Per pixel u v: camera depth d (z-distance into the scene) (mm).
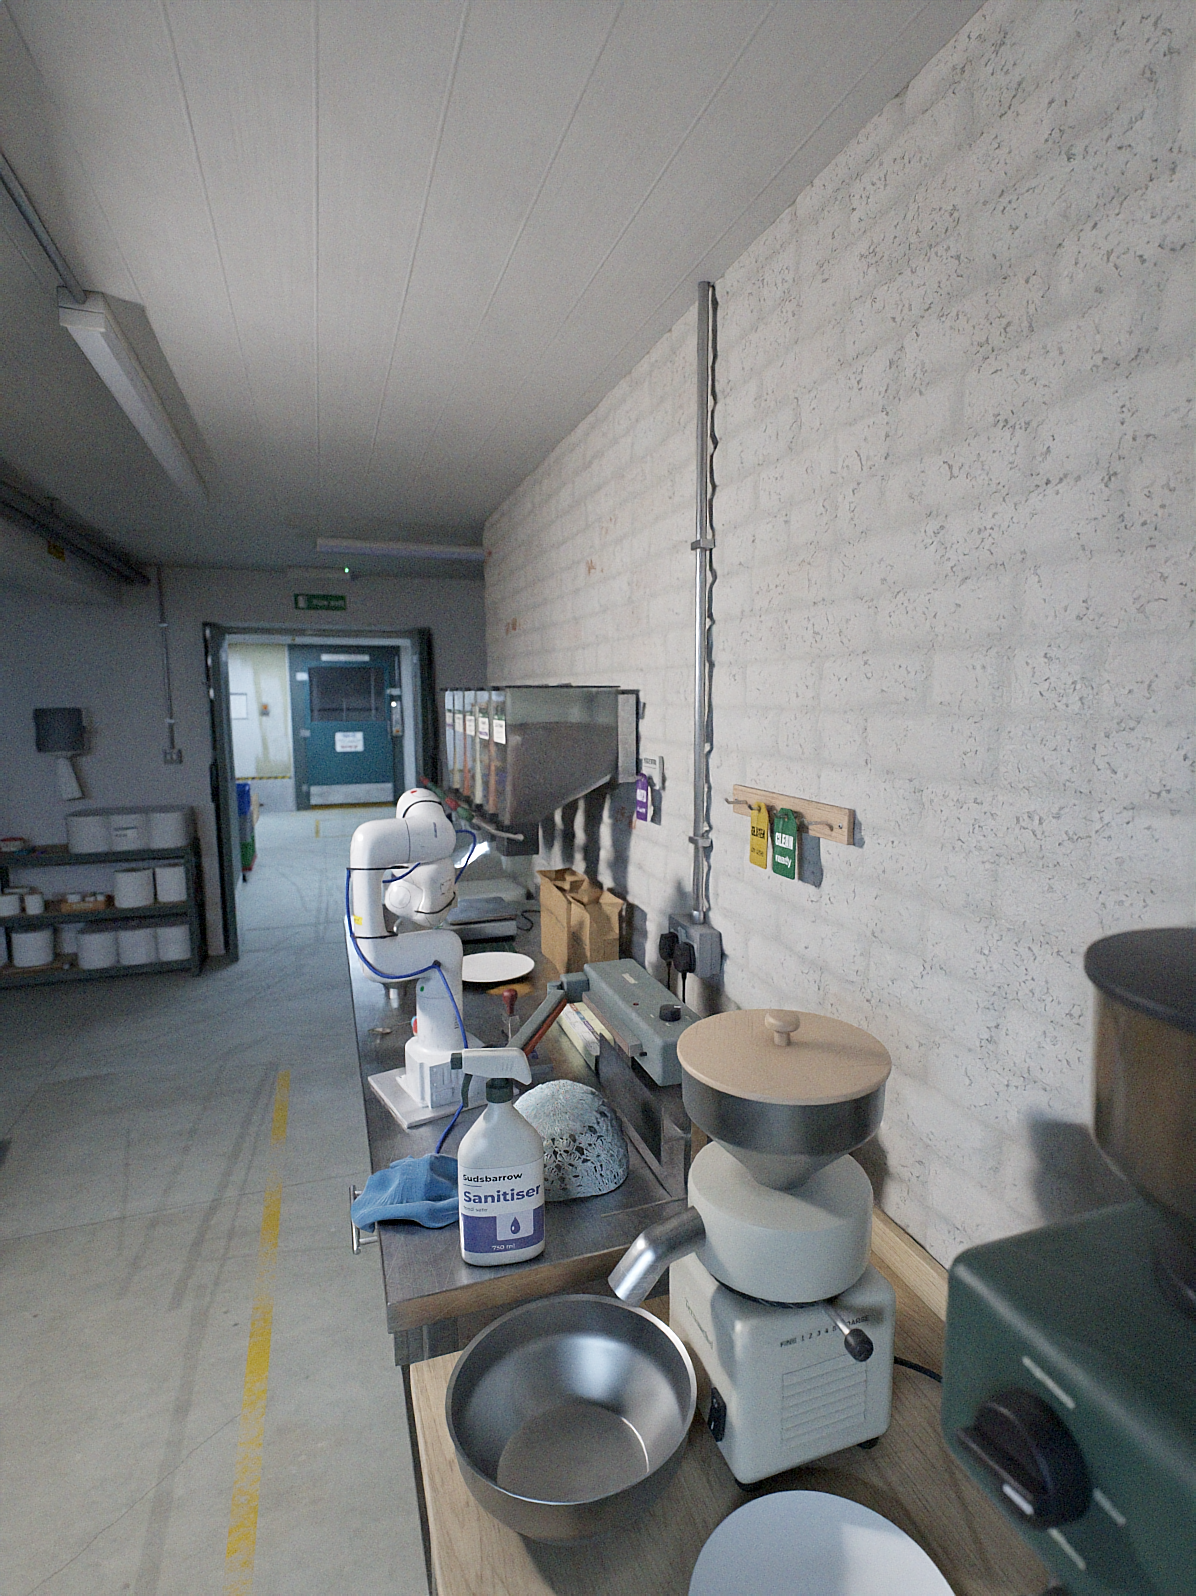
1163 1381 383
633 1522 752
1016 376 851
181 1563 1524
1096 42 750
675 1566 714
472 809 2221
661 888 1828
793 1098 723
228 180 1166
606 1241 1075
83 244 1332
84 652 4644
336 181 1169
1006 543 876
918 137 968
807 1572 700
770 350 1307
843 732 1164
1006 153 858
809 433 1218
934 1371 918
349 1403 1867
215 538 3869
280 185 1178
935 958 1009
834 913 1211
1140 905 752
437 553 4016
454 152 1107
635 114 1035
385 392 1991
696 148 1100
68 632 4606
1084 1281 448
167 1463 1722
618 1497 686
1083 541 790
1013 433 864
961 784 961
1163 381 707
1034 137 824
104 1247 2394
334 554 4323
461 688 2199
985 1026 939
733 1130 751
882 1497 774
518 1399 856
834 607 1171
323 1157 2855
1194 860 706
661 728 1788
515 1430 838
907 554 1024
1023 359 842
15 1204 2596
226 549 4166
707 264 1398
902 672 1042
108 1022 4029
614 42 920
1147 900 749
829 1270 762
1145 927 748
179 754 4826
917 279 990
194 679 4849
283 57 941
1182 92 689
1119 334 743
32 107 1020
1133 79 723
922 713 1020
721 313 1451
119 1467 1714
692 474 1583
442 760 5400
